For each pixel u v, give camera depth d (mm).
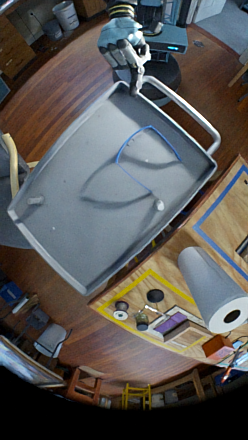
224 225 476
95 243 447
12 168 761
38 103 1299
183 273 390
